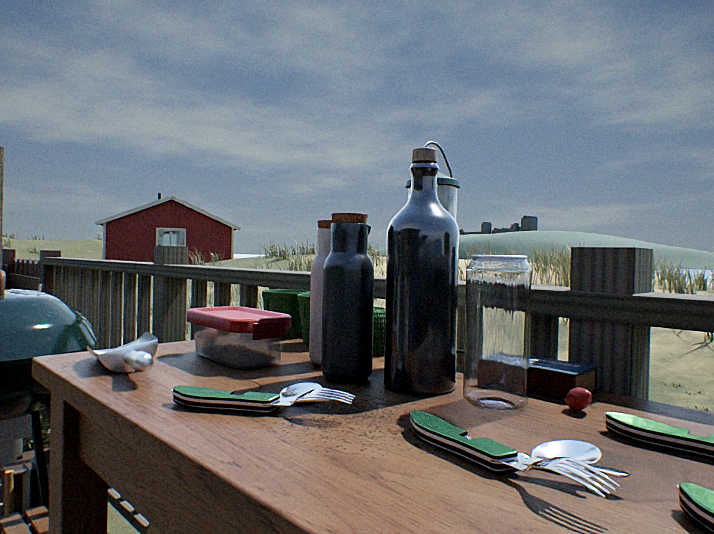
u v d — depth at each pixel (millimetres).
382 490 332
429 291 560
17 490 1824
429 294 560
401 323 568
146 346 647
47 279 2438
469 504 315
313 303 698
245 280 1180
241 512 329
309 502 313
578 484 347
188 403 494
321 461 376
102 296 1934
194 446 400
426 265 559
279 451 394
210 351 734
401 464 374
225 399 486
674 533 287
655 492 338
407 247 564
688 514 302
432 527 288
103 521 715
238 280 1201
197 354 761
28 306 1275
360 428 450
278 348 824
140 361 562
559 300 656
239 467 362
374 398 546
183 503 467
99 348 1946
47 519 1502
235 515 334
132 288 1767
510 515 303
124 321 1770
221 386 581
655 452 409
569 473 307
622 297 602
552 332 699
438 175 679
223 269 1252
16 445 1342
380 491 330
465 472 363
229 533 410
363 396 551
